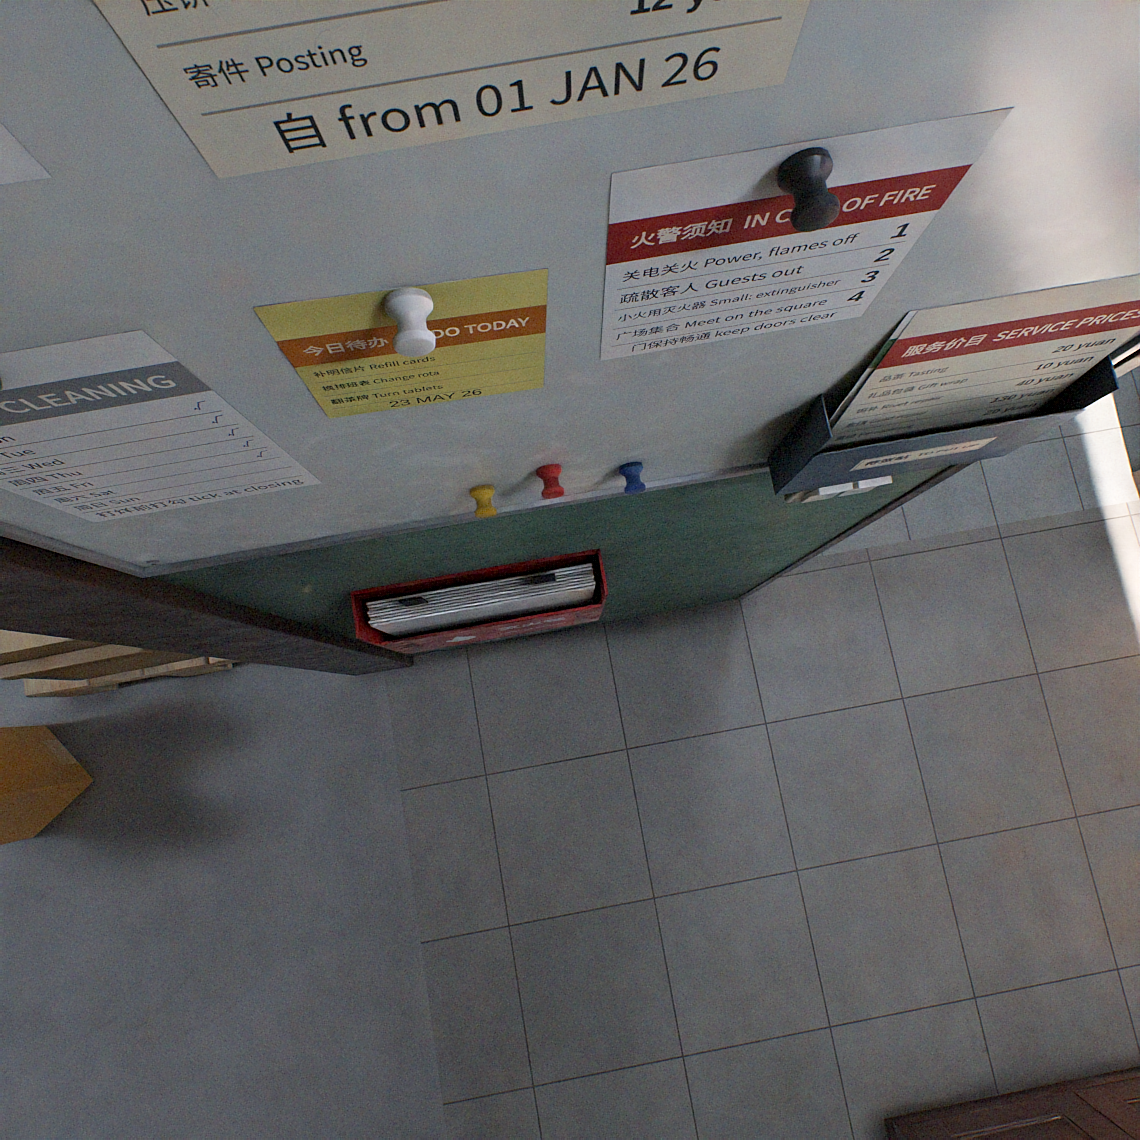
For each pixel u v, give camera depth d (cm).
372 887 158.2
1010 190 27.1
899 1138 143.7
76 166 18.8
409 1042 153.5
